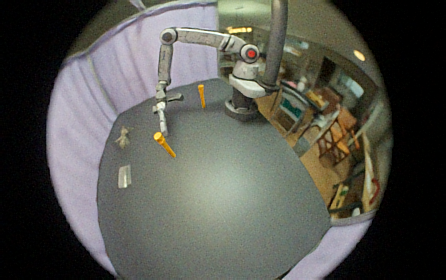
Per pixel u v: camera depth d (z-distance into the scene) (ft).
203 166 1.081
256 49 0.781
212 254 0.487
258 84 0.999
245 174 1.008
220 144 1.254
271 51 0.653
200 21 1.240
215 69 2.465
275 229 0.600
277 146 1.200
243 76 1.048
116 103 1.720
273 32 0.485
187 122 1.518
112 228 0.375
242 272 0.308
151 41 1.189
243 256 0.454
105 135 1.353
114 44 0.631
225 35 0.678
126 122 1.671
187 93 2.128
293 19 3.001
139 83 1.830
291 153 1.119
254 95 1.002
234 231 0.648
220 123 1.477
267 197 0.832
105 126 1.388
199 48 1.836
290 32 7.479
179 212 0.762
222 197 0.871
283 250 0.405
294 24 3.988
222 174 1.021
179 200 0.842
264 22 7.052
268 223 0.658
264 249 0.473
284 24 0.361
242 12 5.001
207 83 2.426
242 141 1.271
